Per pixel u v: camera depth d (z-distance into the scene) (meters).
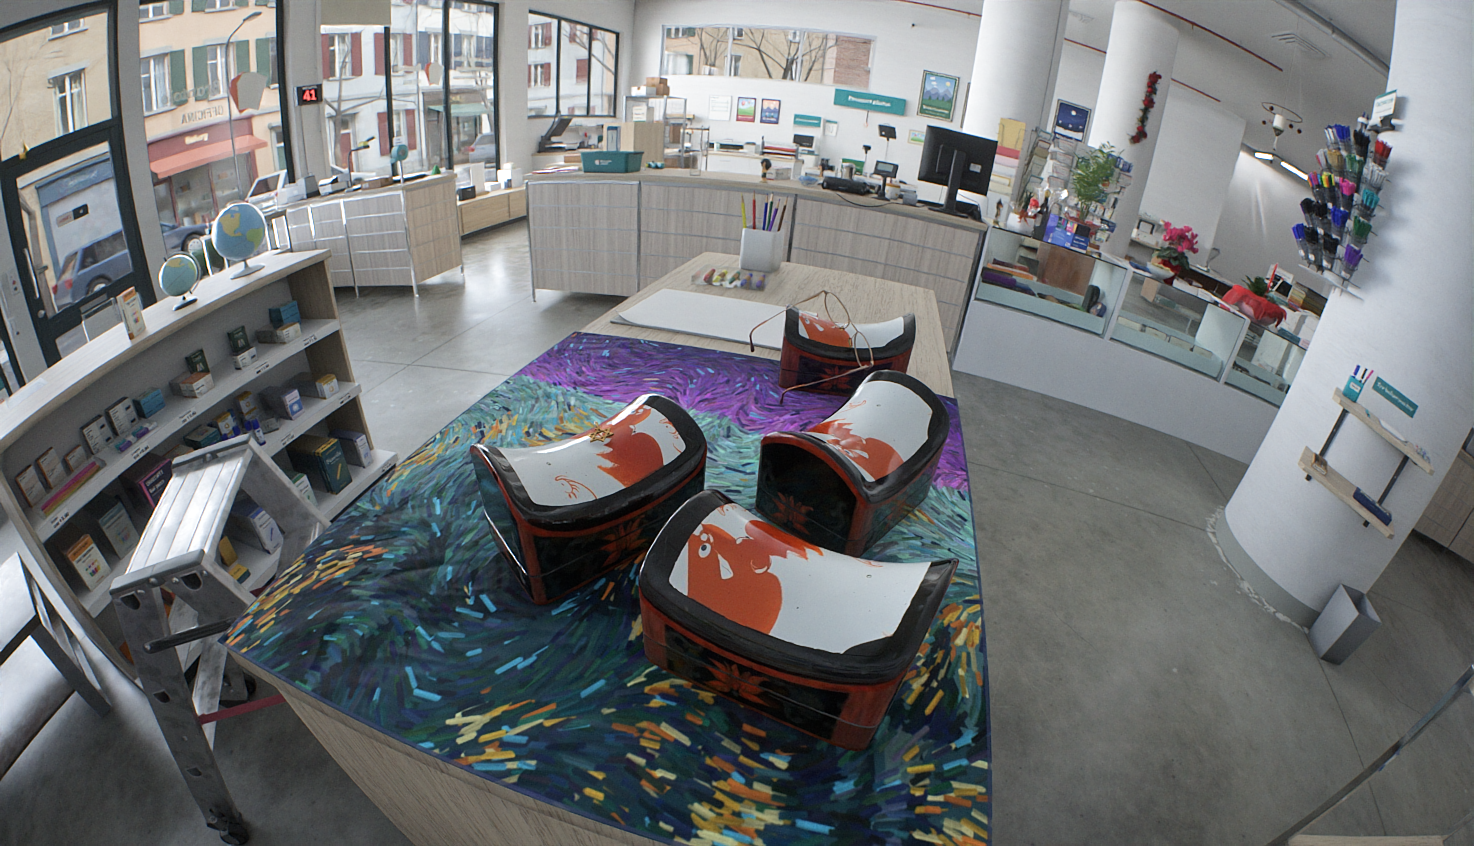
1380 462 1.366
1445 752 1.277
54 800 0.813
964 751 0.340
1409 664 1.706
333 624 0.367
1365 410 1.295
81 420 0.921
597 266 3.552
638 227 3.316
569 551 0.391
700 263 1.202
